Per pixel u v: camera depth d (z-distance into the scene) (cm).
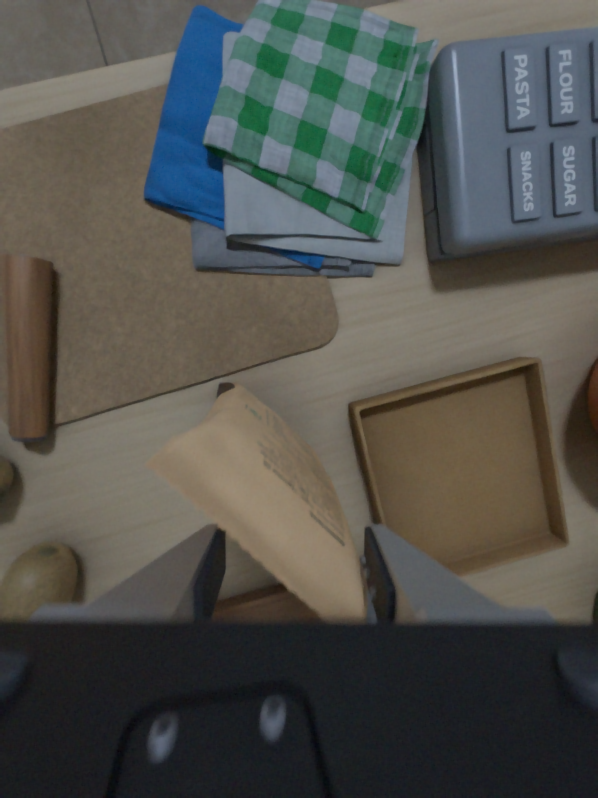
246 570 28.4
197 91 22.6
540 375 26.0
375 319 26.5
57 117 23.0
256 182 23.1
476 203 21.9
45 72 102.4
